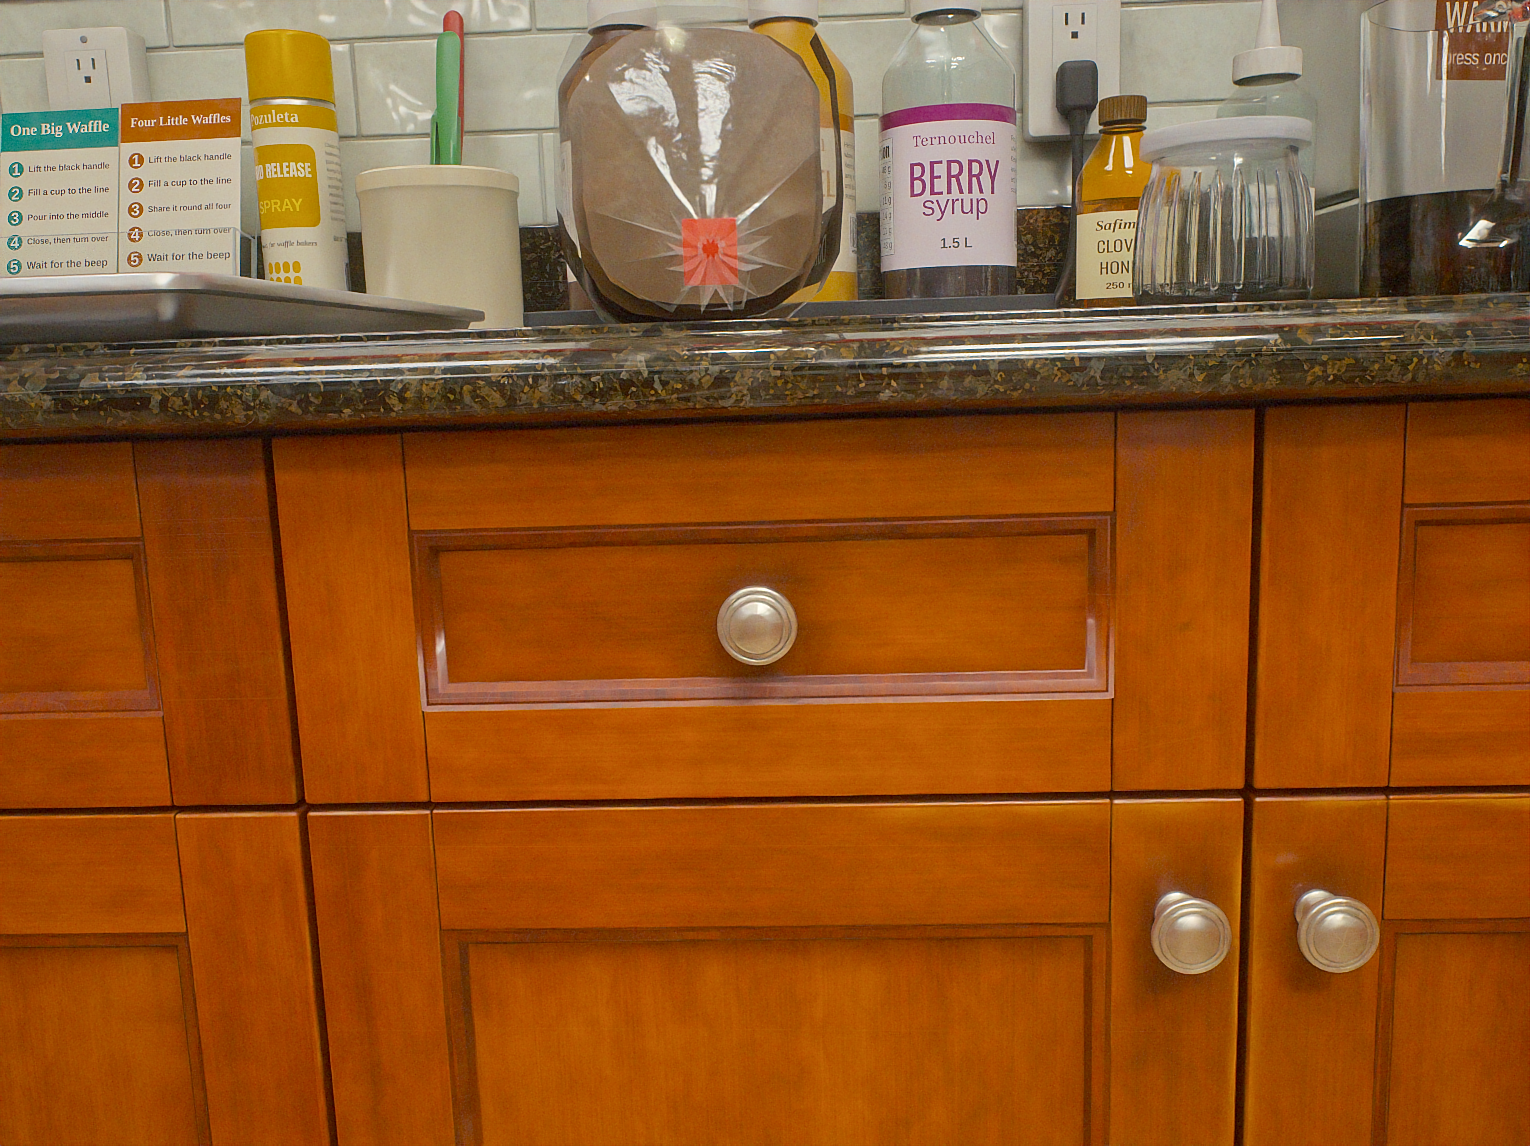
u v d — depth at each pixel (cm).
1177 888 50.9
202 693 51.4
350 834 52.1
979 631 50.3
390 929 52.7
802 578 50.3
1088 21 100.4
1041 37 100.8
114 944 53.8
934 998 52.9
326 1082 54.3
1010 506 48.7
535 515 49.6
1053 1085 53.3
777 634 47.3
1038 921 51.4
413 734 51.3
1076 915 51.3
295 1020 53.6
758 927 52.1
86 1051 55.1
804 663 50.8
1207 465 48.1
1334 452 47.8
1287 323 45.0
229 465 49.8
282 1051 53.8
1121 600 49.1
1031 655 50.4
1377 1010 52.1
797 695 50.5
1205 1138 52.6
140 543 50.7
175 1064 55.0
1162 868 50.8
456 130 101.9
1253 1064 51.9
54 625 52.0
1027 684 50.1
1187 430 47.9
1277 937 51.0
